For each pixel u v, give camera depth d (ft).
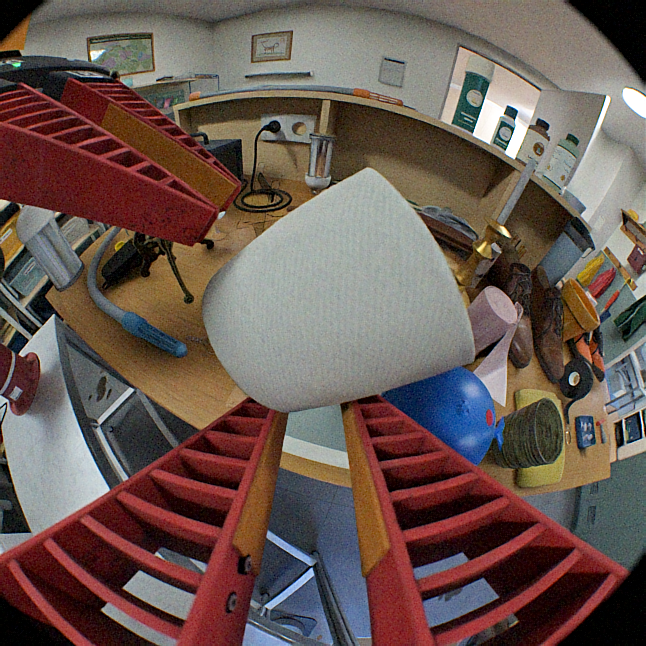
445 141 1.173
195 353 0.810
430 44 2.331
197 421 0.663
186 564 0.616
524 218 1.272
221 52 3.915
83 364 3.307
